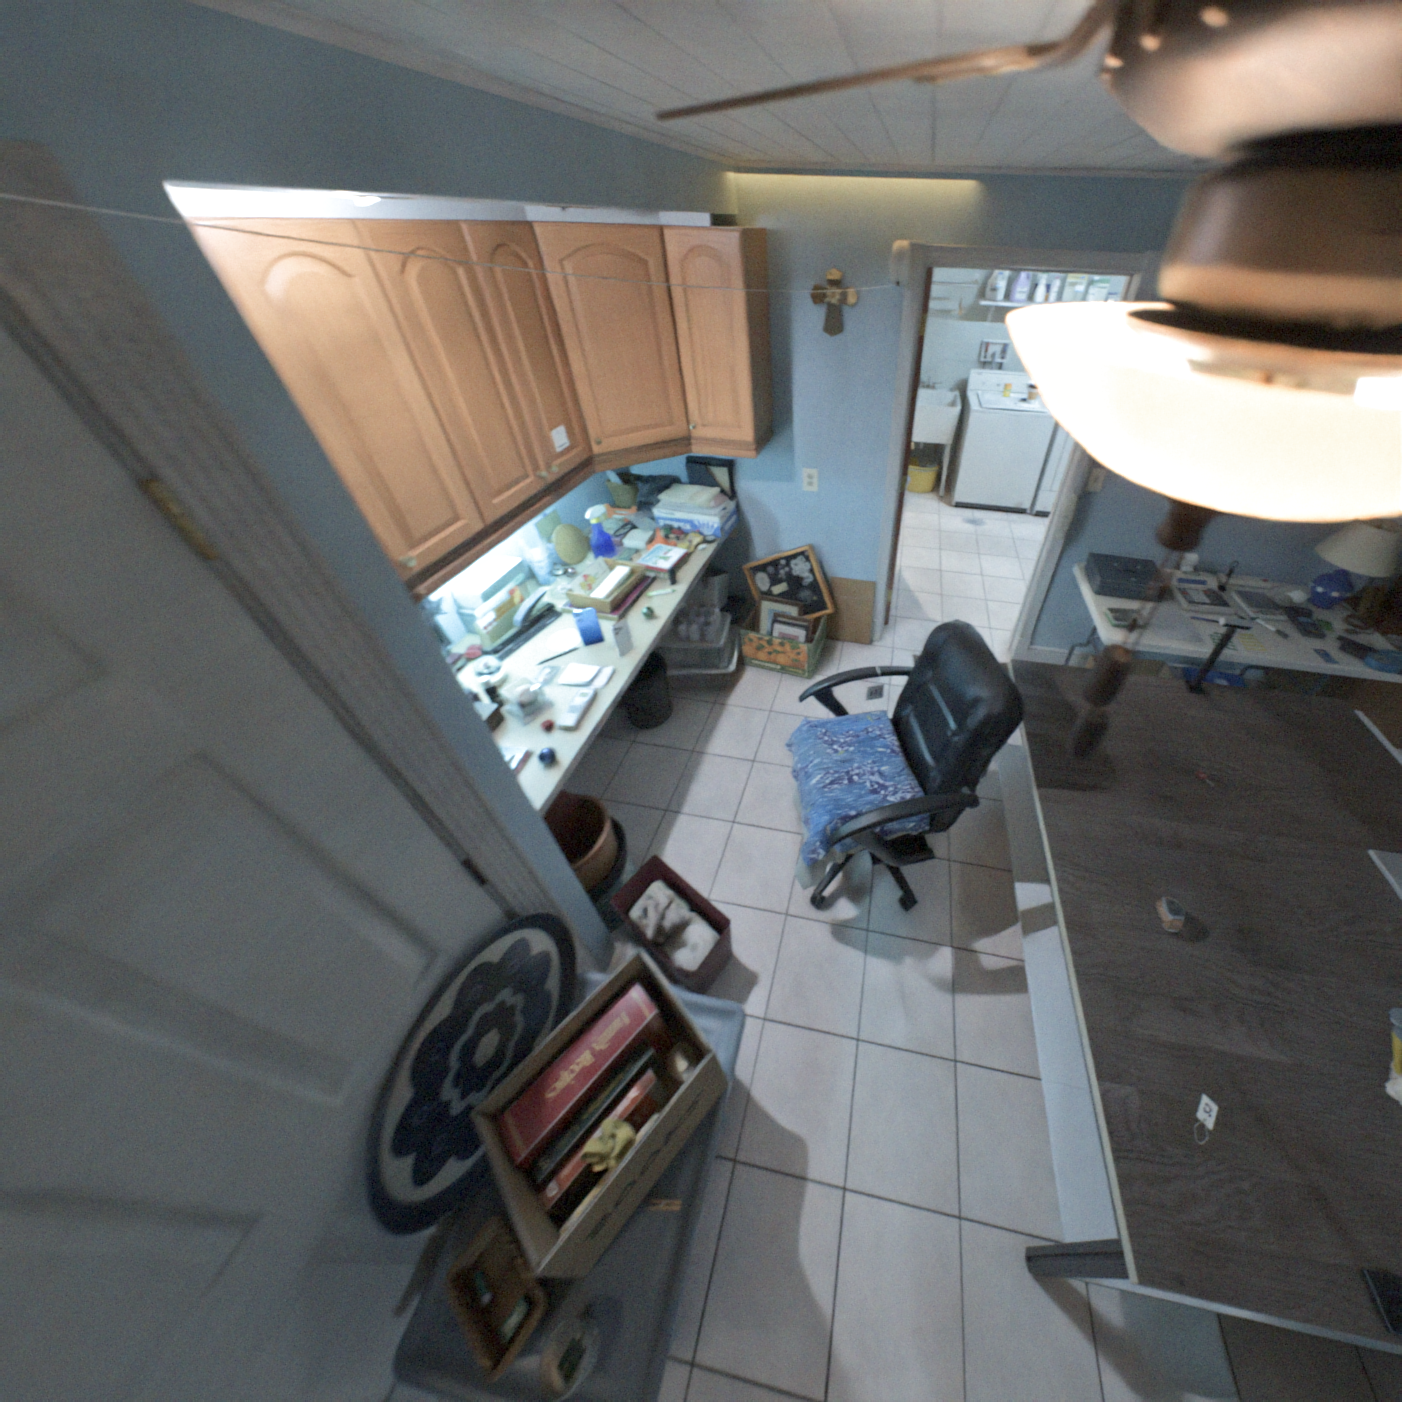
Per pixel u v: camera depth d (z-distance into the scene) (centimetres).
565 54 70.0
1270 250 20.1
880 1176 137.5
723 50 65.5
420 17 58.2
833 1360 115.0
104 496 48.5
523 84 87.3
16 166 41.0
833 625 307.8
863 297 207.7
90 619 48.5
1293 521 232.9
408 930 88.7
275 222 95.1
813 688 187.8
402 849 84.8
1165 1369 115.4
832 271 201.7
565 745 151.2
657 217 175.9
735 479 264.3
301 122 60.0
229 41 53.3
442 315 130.4
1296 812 149.2
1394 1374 115.8
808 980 172.4
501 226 145.0
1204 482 22.1
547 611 196.7
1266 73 16.6
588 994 132.2
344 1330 85.0
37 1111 48.9
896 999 169.0
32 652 46.0
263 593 60.9
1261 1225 86.6
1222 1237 85.4
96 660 49.5
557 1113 98.1
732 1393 111.4
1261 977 115.6
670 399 208.8
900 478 256.3
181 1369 62.8
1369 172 17.7
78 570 47.5
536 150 95.5
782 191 191.4
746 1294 121.7
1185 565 244.0
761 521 278.9
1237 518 236.2
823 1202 133.5
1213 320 24.5
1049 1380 113.9
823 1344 116.6
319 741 70.0
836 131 120.7
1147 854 137.7
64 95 43.7
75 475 46.7
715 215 199.2
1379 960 119.1
